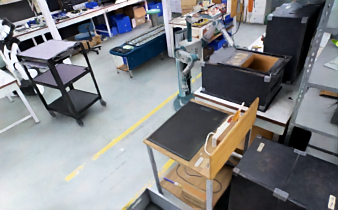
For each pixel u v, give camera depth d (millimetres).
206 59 1919
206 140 1623
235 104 1916
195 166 1469
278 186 1302
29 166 2702
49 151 2873
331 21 1256
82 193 2310
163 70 4325
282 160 1444
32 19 5393
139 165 2522
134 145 2785
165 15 4241
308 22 1720
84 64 5014
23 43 5416
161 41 4501
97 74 4523
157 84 3922
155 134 1744
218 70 1873
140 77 4203
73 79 2951
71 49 2807
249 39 5081
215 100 1995
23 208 2250
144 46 4171
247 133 1827
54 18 5369
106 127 3132
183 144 1624
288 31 1825
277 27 1863
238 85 1823
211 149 1570
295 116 1596
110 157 2670
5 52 3778
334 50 1715
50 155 2813
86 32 5365
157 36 4389
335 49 1726
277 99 1905
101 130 3092
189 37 2627
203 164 1470
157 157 2586
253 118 1690
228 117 1813
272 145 1553
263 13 5624
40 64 2736
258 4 5586
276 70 1700
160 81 3994
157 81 4007
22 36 4599
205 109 1921
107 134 3010
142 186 2297
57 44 3004
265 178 1354
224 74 1855
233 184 1500
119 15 6786
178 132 1732
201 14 4180
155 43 4387
